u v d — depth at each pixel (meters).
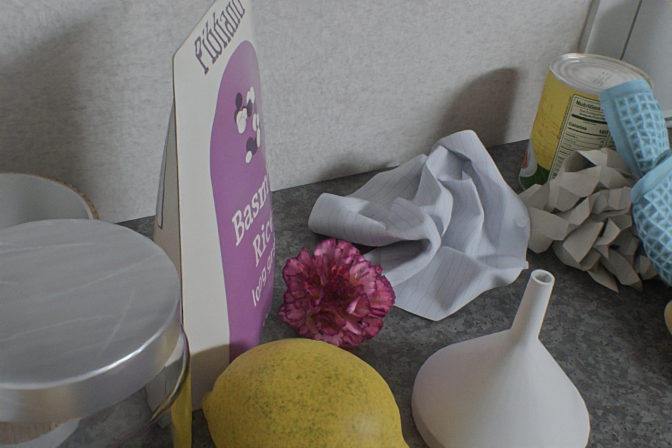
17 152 0.472
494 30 0.601
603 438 0.415
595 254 0.525
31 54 0.443
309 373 0.339
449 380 0.401
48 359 0.210
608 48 0.664
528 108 0.671
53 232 0.256
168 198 0.330
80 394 0.211
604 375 0.454
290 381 0.336
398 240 0.492
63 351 0.213
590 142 0.561
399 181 0.592
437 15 0.566
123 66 0.473
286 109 0.550
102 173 0.509
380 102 0.588
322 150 0.587
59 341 0.216
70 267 0.242
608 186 0.514
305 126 0.566
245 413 0.335
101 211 0.525
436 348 0.460
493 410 0.381
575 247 0.528
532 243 0.544
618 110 0.530
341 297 0.439
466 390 0.390
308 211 0.566
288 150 0.572
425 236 0.482
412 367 0.445
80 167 0.498
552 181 0.548
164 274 0.244
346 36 0.538
